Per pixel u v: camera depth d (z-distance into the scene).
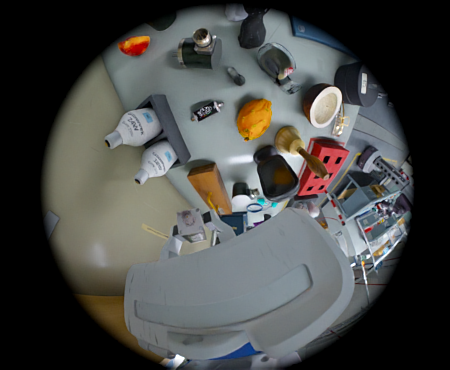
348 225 0.864
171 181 0.355
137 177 0.125
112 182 0.123
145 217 0.218
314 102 0.074
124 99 0.088
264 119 0.125
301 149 0.139
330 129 0.125
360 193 0.622
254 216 0.549
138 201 0.201
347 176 0.913
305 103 0.090
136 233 0.174
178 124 0.182
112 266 0.073
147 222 0.222
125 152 0.153
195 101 0.140
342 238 2.493
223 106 0.151
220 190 0.304
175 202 0.377
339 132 0.108
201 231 0.080
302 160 0.226
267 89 0.109
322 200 1.604
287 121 0.154
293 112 0.133
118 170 0.139
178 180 0.348
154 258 0.206
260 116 0.122
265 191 0.175
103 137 0.081
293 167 0.253
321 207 1.868
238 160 0.263
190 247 0.425
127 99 0.092
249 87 0.113
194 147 0.237
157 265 0.050
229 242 0.057
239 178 0.318
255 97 0.128
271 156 0.205
